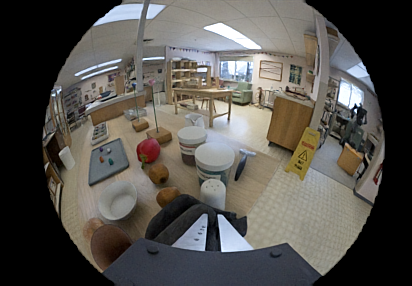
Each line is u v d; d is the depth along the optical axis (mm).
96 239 69
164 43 2735
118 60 3092
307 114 1274
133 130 562
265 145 1908
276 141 1771
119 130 565
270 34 1726
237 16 1212
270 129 1770
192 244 70
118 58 2815
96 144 428
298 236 641
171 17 1170
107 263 51
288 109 1448
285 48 2356
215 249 121
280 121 1605
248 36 2194
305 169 1176
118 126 617
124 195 233
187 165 359
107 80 4562
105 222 156
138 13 697
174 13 1041
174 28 1718
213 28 1892
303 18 593
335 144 2121
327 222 646
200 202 189
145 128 582
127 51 2454
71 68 982
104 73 4156
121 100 800
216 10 1053
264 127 2574
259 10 859
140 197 244
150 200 242
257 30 1693
